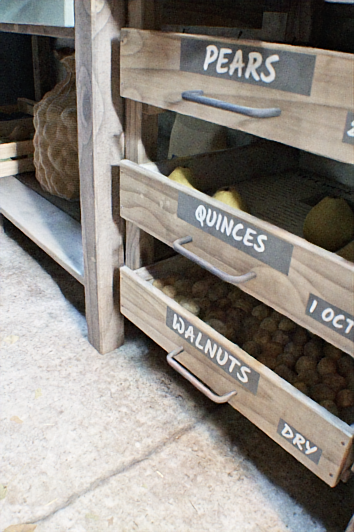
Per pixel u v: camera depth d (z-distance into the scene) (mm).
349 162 431
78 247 1056
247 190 892
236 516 657
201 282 822
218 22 892
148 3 658
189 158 817
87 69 702
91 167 773
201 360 713
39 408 821
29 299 1122
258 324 772
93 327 946
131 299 832
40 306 1099
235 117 527
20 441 753
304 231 669
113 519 642
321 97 435
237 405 673
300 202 852
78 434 776
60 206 1262
